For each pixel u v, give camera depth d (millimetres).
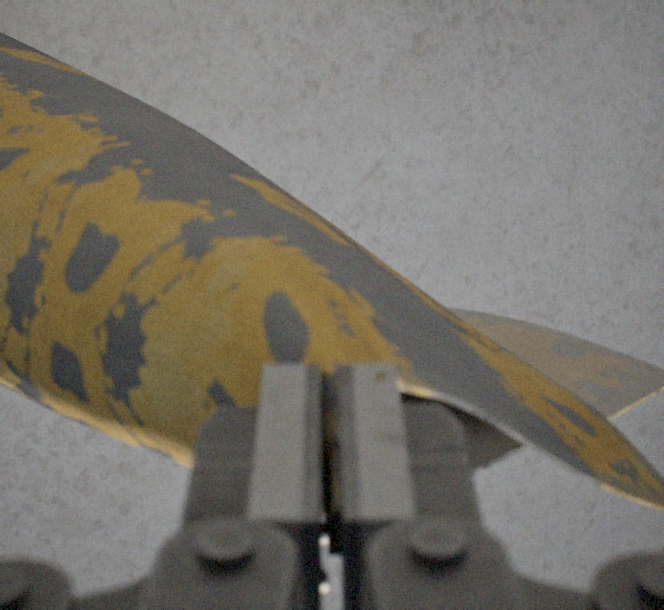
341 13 539
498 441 214
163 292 183
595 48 584
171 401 180
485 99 569
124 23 509
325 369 150
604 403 253
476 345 234
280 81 535
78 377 204
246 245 184
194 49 520
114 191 213
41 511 527
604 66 587
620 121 594
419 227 567
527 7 569
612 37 586
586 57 583
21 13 495
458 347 212
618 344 612
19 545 526
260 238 188
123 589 113
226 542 108
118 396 194
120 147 234
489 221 578
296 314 162
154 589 104
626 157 598
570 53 580
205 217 195
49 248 213
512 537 608
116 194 211
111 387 195
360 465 125
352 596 118
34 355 217
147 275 188
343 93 545
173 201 203
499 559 107
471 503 125
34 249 216
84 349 200
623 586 103
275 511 117
